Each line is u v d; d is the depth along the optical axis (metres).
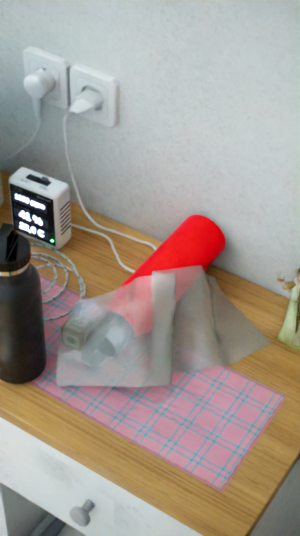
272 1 1.071
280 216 1.260
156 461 1.126
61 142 1.428
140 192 1.393
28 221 1.391
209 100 1.211
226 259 1.372
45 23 1.298
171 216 1.385
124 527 1.184
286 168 1.205
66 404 1.186
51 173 1.487
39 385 1.207
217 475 1.112
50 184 1.346
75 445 1.141
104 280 1.358
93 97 1.306
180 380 1.219
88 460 1.128
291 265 1.303
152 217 1.411
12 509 1.457
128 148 1.351
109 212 1.462
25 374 1.192
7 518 1.454
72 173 1.342
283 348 1.267
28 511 1.516
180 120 1.261
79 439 1.147
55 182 1.349
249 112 1.185
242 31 1.119
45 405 1.185
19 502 1.469
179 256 1.277
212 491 1.096
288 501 1.280
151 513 1.120
